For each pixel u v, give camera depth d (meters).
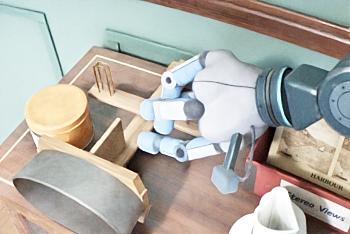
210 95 0.488
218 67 0.487
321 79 0.430
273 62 0.682
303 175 0.619
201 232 0.625
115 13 0.822
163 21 0.766
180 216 0.646
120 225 0.578
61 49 0.999
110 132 0.635
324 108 0.412
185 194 0.662
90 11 0.857
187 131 0.665
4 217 1.739
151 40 0.819
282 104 0.456
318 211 0.570
